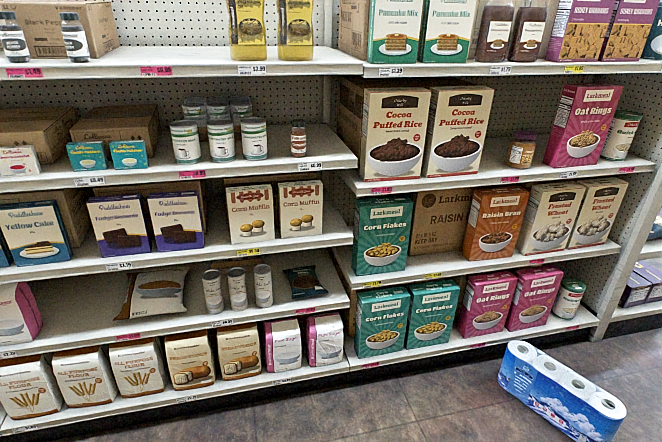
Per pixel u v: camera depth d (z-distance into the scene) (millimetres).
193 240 1294
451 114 1318
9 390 1338
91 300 1508
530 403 1651
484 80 1737
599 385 1768
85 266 1222
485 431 1565
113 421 1521
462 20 1190
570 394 1498
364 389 1721
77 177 1100
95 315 1438
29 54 1002
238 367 1546
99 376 1404
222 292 1460
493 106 1805
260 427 1557
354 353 1709
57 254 1218
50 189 1217
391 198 1468
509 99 1808
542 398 1600
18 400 1364
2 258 1187
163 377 1507
